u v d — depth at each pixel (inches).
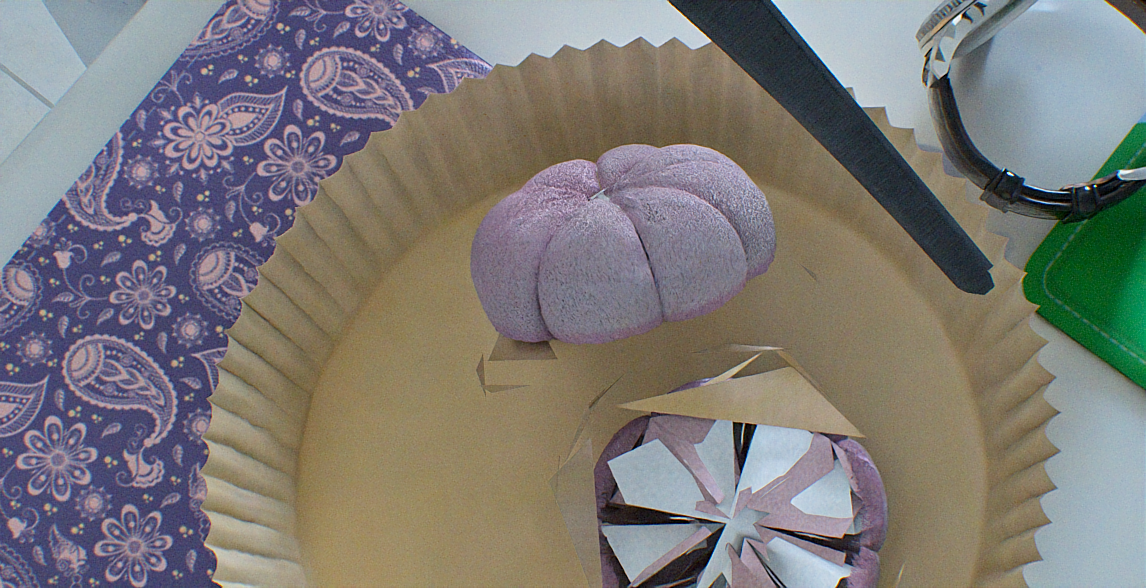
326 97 32.72
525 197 29.98
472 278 30.17
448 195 31.96
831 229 31.94
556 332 29.34
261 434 30.93
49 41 72.13
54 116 33.13
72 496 31.78
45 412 32.03
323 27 32.93
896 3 32.74
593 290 28.77
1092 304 31.62
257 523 30.75
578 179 32.28
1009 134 32.27
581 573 31.18
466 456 31.58
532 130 31.65
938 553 30.97
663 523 31.12
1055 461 31.33
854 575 29.81
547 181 31.05
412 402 31.77
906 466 31.23
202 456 31.79
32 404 32.07
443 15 33.07
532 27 32.96
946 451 31.24
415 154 31.22
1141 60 32.38
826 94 16.80
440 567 31.30
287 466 31.40
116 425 31.94
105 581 31.52
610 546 30.46
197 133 32.72
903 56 32.58
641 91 31.41
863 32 32.68
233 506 30.28
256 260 32.30
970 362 31.21
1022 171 32.15
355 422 31.76
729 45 16.72
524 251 30.94
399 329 31.99
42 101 71.75
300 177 32.51
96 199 32.61
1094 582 30.98
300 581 31.14
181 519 31.63
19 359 32.20
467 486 31.50
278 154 32.59
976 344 30.94
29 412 32.05
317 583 31.35
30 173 32.93
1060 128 32.25
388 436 31.70
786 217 32.01
